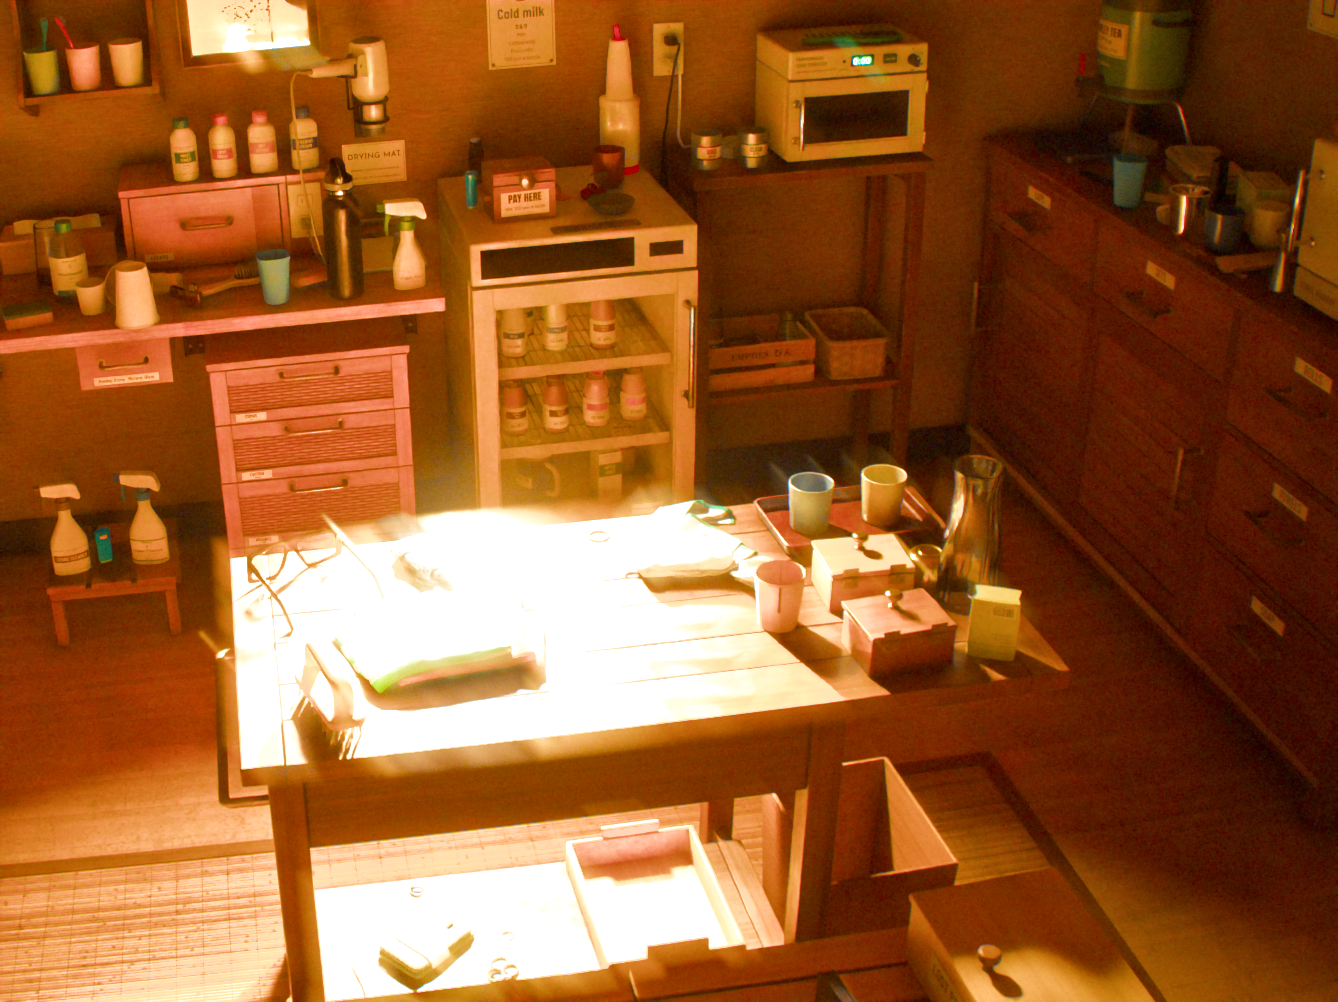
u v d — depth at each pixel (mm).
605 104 3476
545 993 1936
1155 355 3058
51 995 2567
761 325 3770
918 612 1998
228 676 3381
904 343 3592
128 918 2724
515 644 2062
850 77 3361
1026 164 3481
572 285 3222
